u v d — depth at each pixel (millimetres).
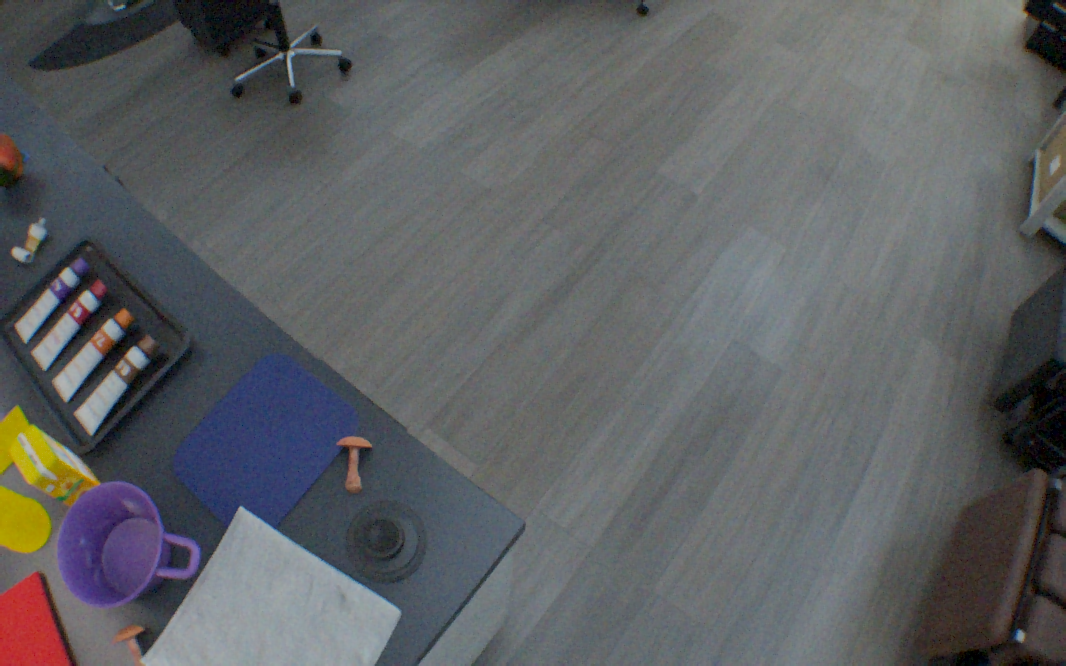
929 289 1994
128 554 567
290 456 639
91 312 699
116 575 554
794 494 1602
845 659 1380
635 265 1955
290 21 2593
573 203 2072
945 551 1525
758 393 1752
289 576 574
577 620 1420
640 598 1453
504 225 2007
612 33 2618
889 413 1739
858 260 2033
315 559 581
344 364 1727
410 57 2454
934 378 1810
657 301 1891
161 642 525
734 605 1449
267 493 617
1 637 494
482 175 2116
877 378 1798
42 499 588
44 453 514
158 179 2061
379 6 2664
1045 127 2648
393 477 639
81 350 683
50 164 853
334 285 1858
